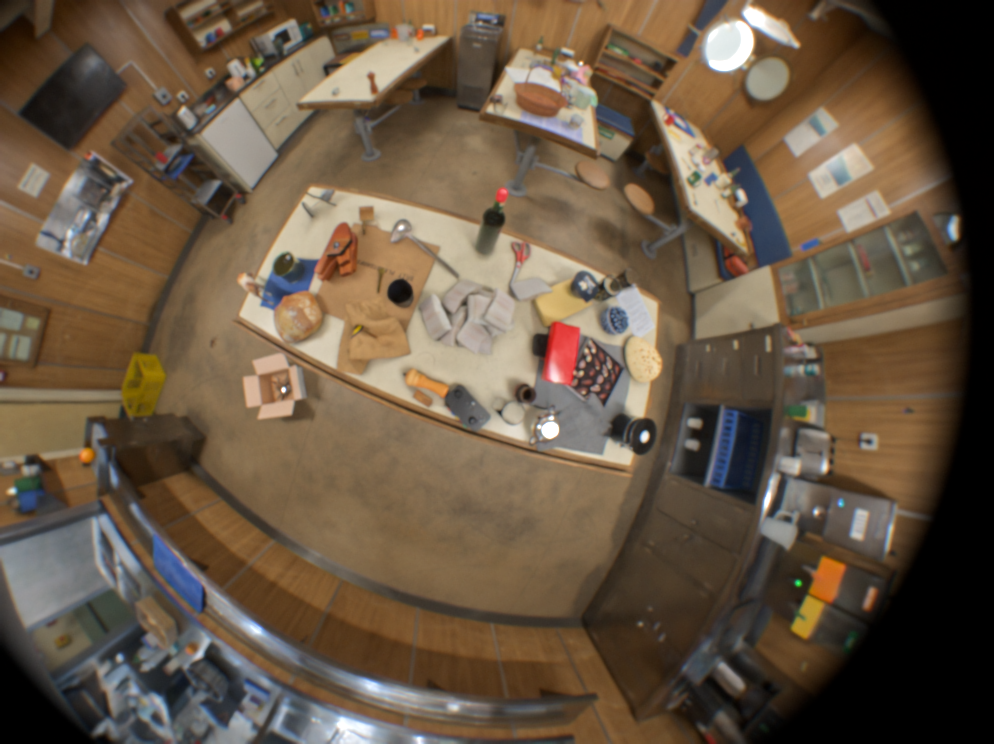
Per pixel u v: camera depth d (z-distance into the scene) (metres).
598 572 0.968
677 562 0.563
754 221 0.913
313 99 1.189
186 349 1.534
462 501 1.222
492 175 1.818
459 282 0.757
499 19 1.187
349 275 0.762
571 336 0.628
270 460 1.304
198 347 1.534
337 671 0.324
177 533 0.641
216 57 1.031
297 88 1.733
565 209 1.714
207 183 1.579
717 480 0.665
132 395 1.304
